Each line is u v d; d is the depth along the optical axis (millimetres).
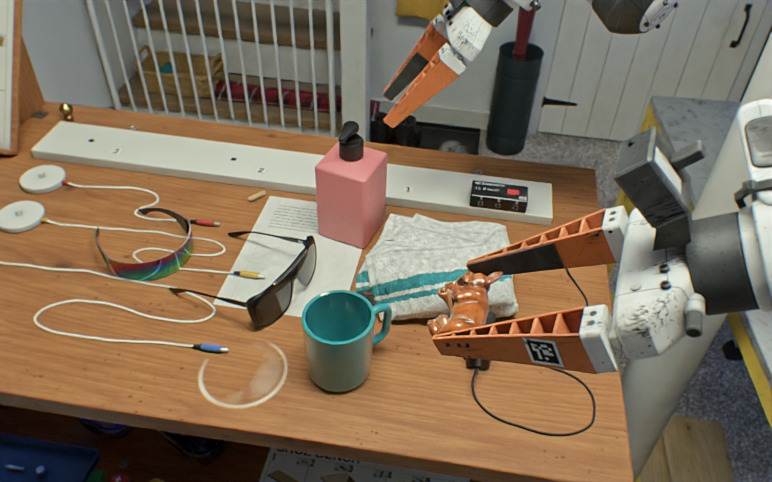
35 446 1368
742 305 382
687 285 381
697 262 383
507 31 2561
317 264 933
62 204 1004
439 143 2742
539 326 417
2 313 838
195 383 774
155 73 2466
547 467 715
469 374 802
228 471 1351
